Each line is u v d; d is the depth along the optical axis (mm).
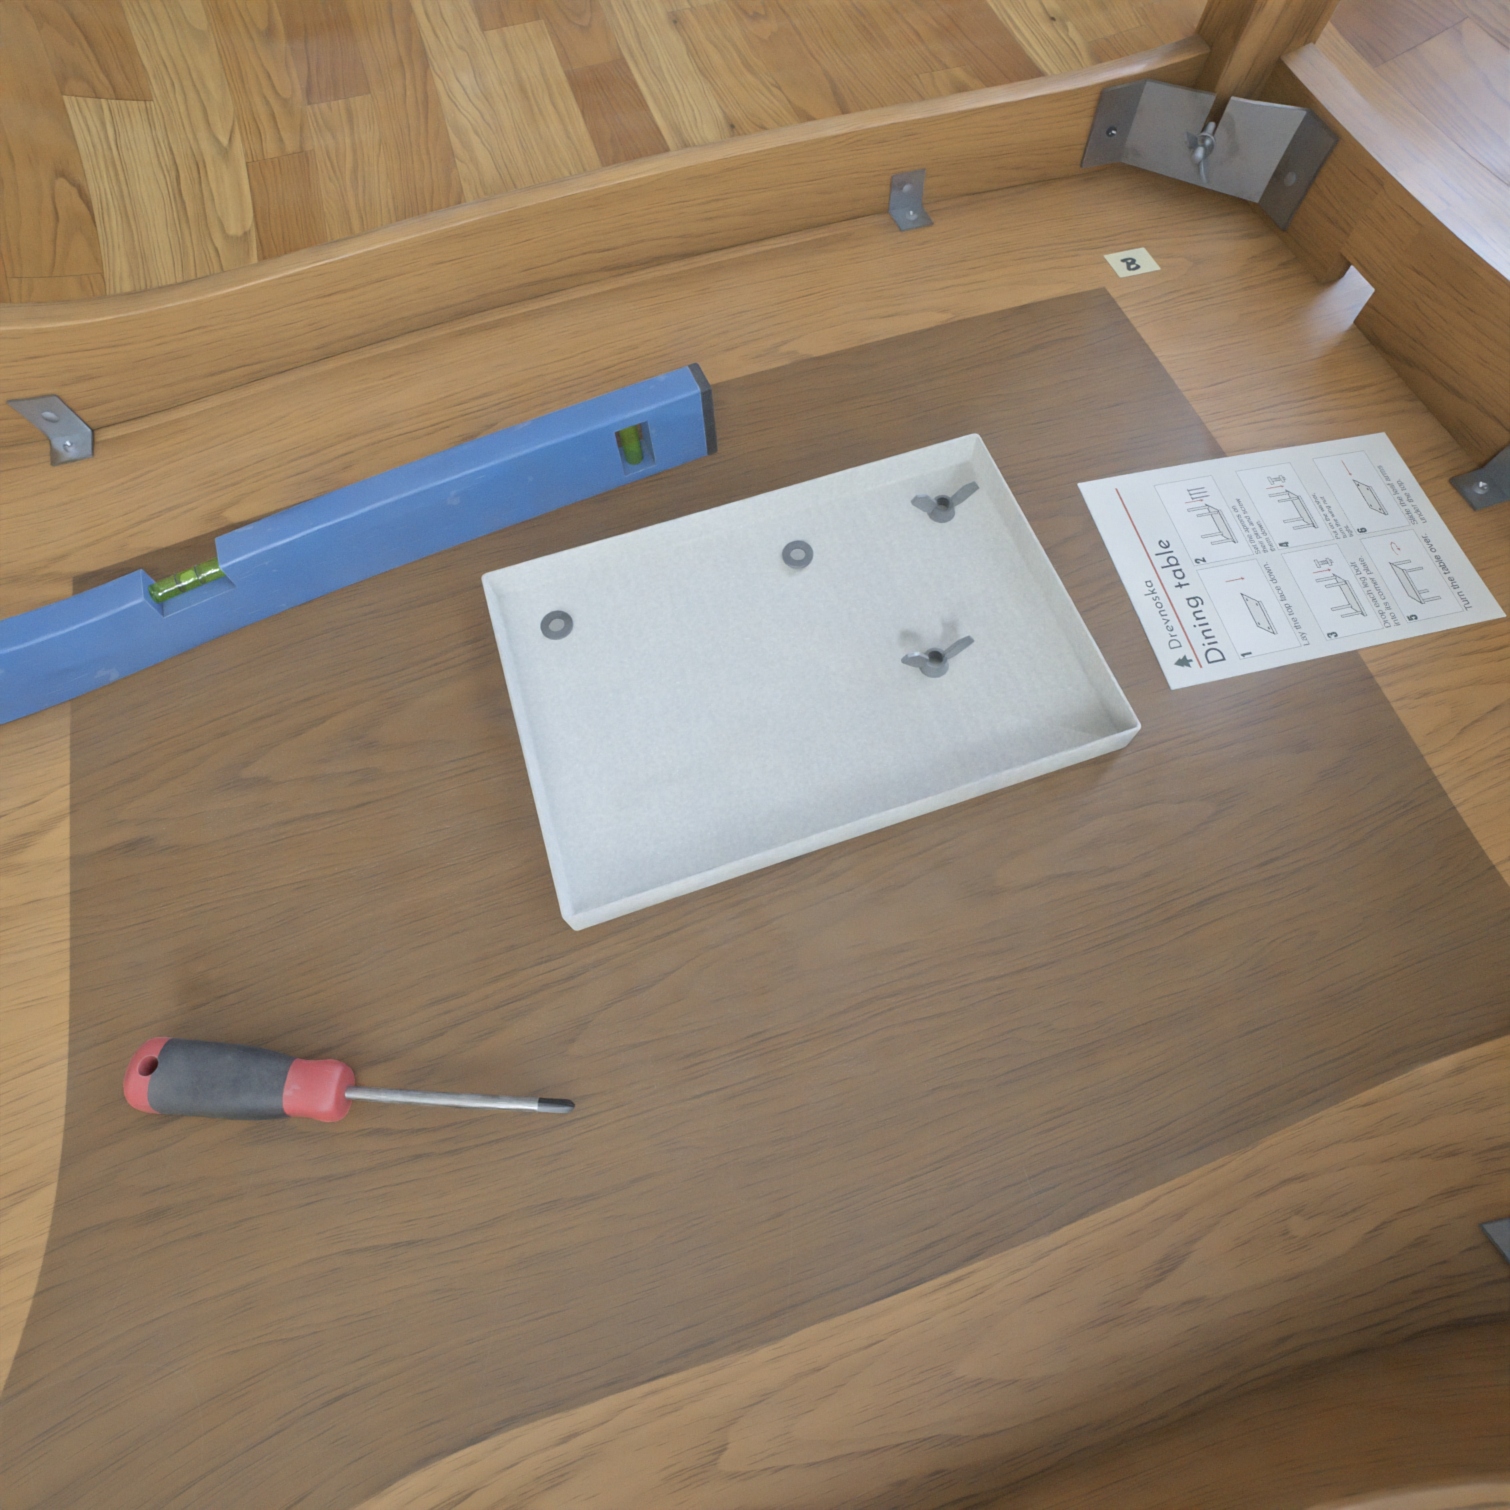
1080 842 447
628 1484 342
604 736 474
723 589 510
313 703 488
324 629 507
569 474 517
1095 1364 355
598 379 580
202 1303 371
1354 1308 362
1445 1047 402
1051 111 605
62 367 538
